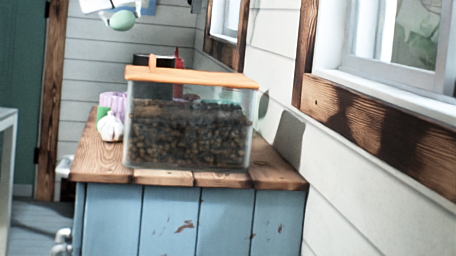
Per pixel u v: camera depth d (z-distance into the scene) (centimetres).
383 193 94.4
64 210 350.1
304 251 130.1
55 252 154.9
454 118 76.1
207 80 128.3
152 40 369.6
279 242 131.0
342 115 109.0
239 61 212.2
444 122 77.6
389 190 92.4
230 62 228.5
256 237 130.0
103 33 364.0
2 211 218.4
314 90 126.1
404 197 87.4
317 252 121.9
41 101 359.8
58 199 365.1
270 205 130.1
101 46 364.2
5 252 219.3
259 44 191.4
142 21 367.8
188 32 373.3
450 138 72.7
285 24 161.9
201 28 343.9
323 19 133.8
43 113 358.5
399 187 89.2
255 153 152.7
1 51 354.0
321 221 121.2
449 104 87.3
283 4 165.8
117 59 366.4
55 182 364.2
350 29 131.9
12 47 355.0
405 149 83.9
